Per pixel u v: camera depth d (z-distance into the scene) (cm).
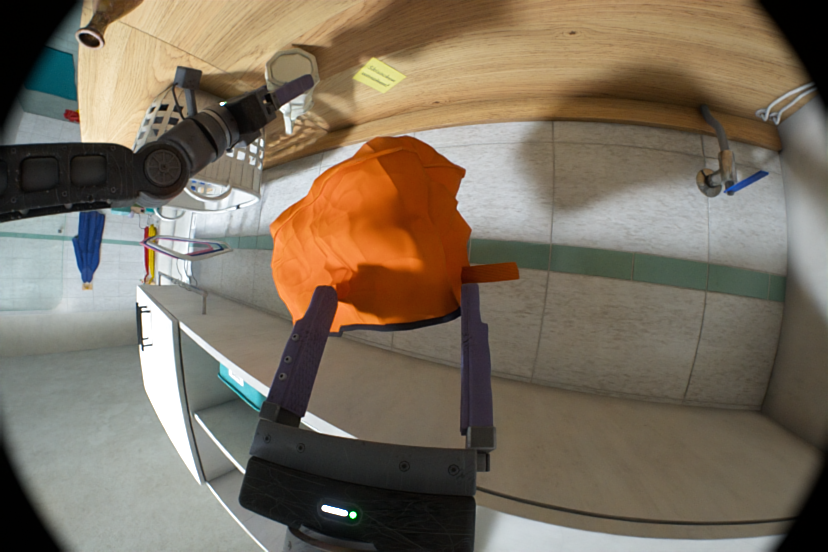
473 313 15.3
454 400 35.2
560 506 15.4
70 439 61.1
